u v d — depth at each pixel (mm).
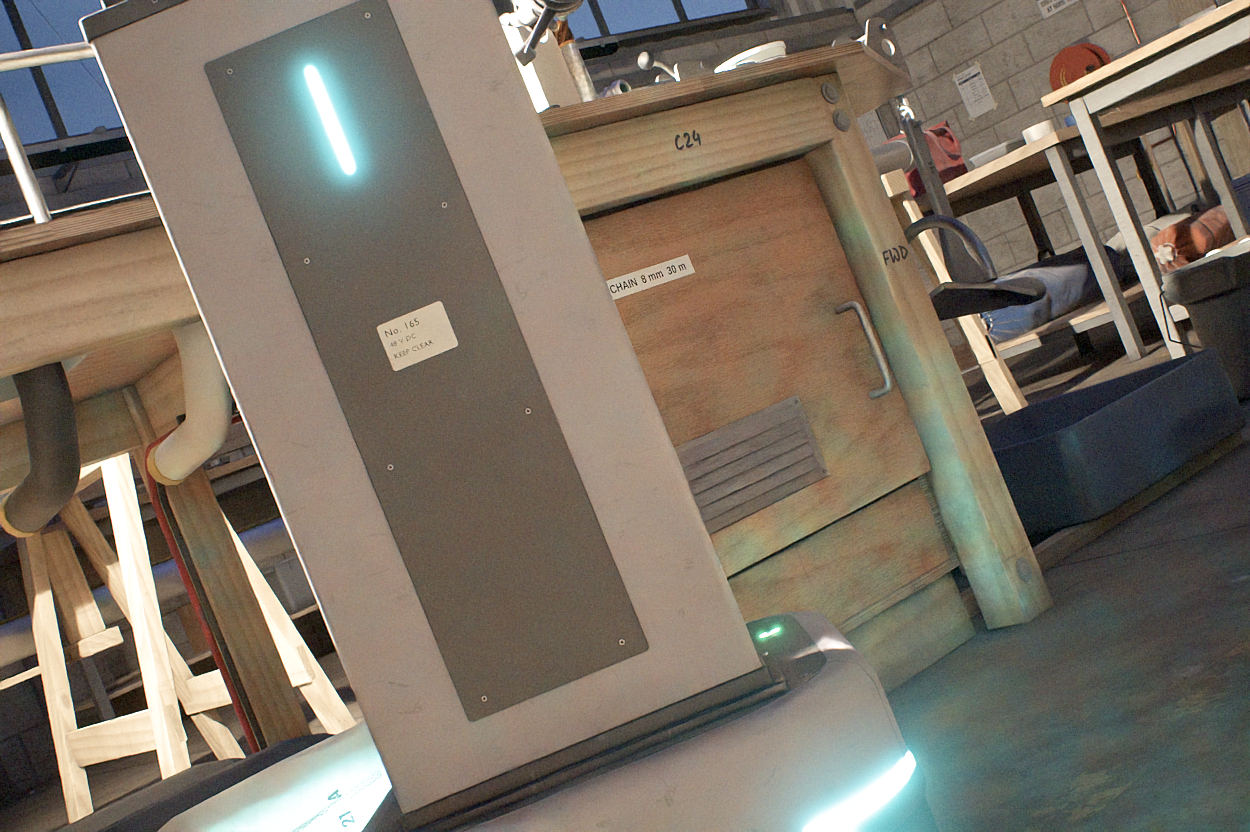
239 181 1055
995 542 2128
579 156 1840
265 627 2427
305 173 1053
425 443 1052
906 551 2107
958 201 6250
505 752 1054
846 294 2131
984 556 2145
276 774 1541
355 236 1053
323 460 1054
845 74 2231
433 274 1053
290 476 1054
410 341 1052
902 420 2136
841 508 2026
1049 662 1881
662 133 1930
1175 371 2717
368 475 1054
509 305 1053
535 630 1052
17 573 6407
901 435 2128
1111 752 1469
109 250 1446
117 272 1445
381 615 1054
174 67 1055
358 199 1053
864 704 1044
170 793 1831
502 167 1056
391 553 1054
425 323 1053
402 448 1052
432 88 1056
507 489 1052
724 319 1985
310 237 1053
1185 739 1424
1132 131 5608
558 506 1053
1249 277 3258
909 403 2162
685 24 9682
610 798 1000
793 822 998
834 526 2039
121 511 3161
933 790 1574
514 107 1056
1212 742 1388
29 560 3616
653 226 1951
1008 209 10194
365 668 1053
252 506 7166
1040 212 10031
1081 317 5400
